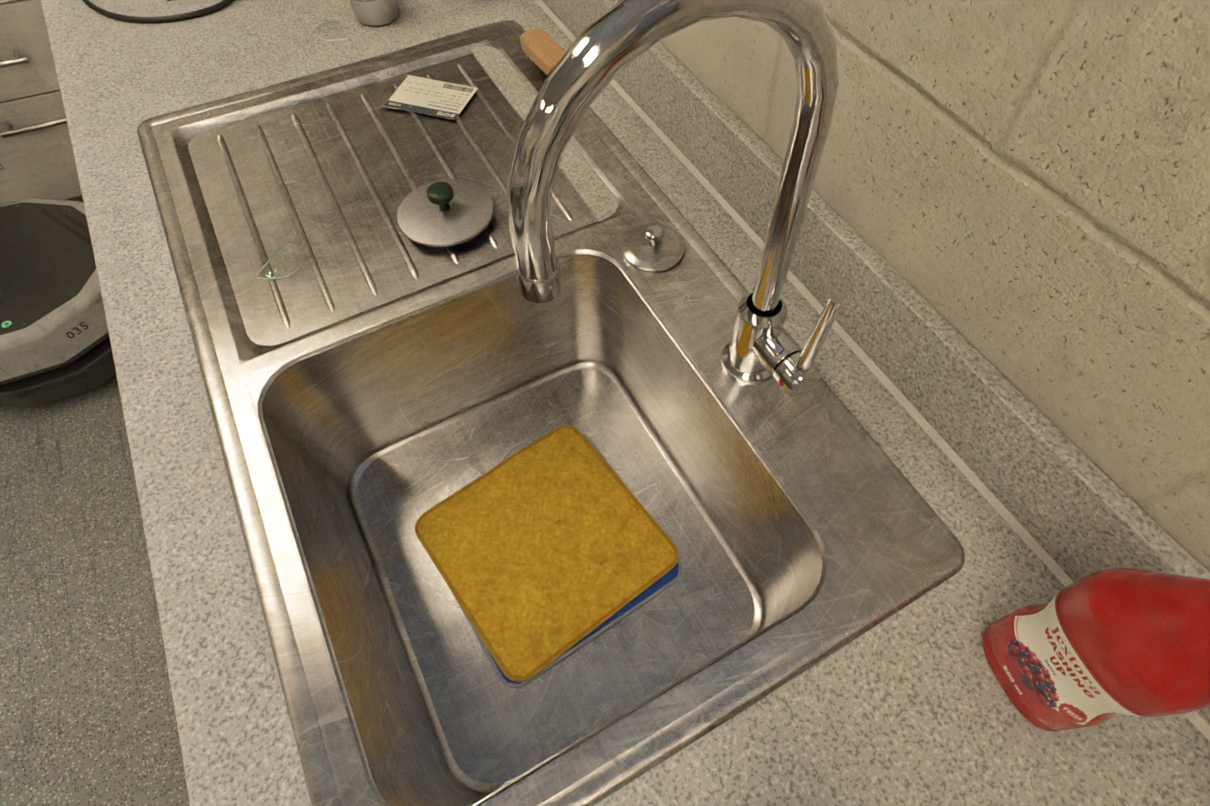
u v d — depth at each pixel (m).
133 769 1.229
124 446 1.583
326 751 0.443
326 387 0.656
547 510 0.724
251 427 0.574
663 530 0.714
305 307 0.654
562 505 0.726
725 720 0.455
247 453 0.561
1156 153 0.348
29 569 1.426
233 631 0.486
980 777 0.439
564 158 0.768
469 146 0.785
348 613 0.547
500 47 0.884
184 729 0.452
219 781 0.436
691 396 0.641
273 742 0.448
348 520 0.682
